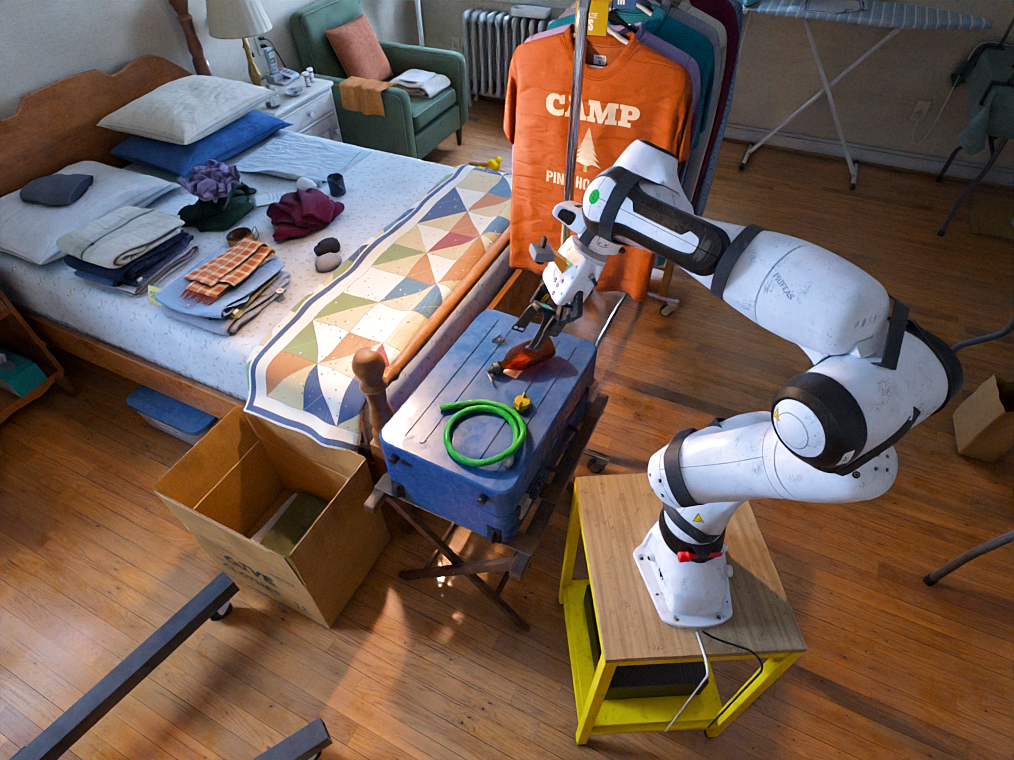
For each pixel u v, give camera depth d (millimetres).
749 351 2588
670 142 1366
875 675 1670
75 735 1506
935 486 2093
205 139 2537
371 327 1815
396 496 1493
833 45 3418
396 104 3232
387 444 1368
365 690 1673
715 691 1514
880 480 678
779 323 674
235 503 1913
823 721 1594
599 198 819
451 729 1601
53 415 2421
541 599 1843
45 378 2348
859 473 676
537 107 1461
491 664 1714
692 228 721
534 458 1346
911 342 641
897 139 3583
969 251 3064
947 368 634
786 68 3596
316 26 3357
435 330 1682
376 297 1918
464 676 1693
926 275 2932
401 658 1731
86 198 2201
